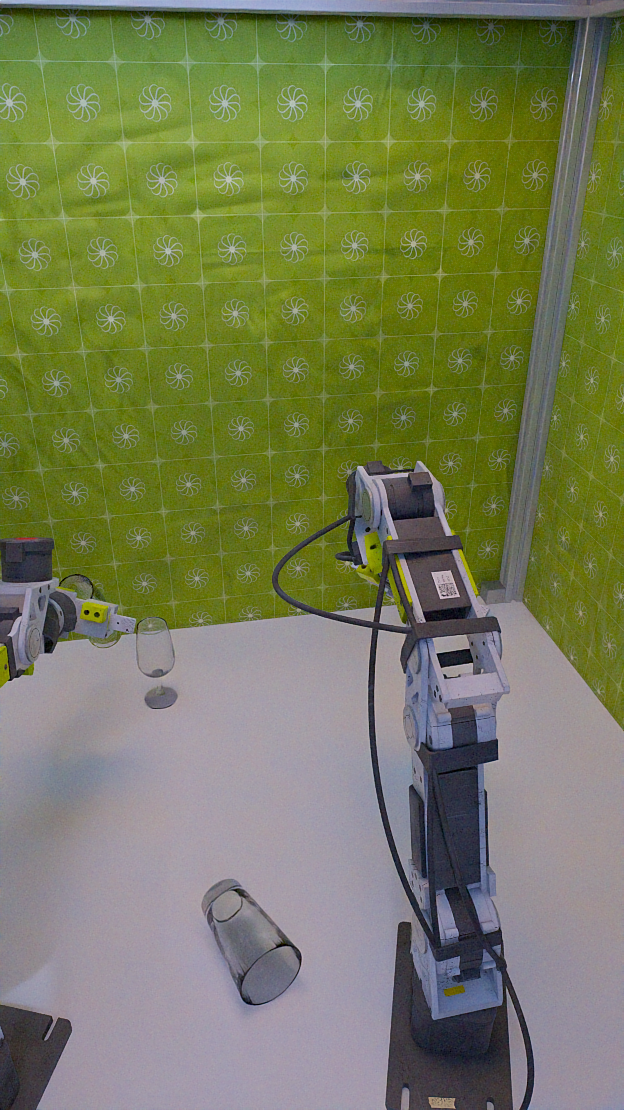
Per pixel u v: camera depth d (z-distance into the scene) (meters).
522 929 0.962
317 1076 0.814
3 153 1.089
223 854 1.060
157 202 1.157
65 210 1.139
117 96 1.083
